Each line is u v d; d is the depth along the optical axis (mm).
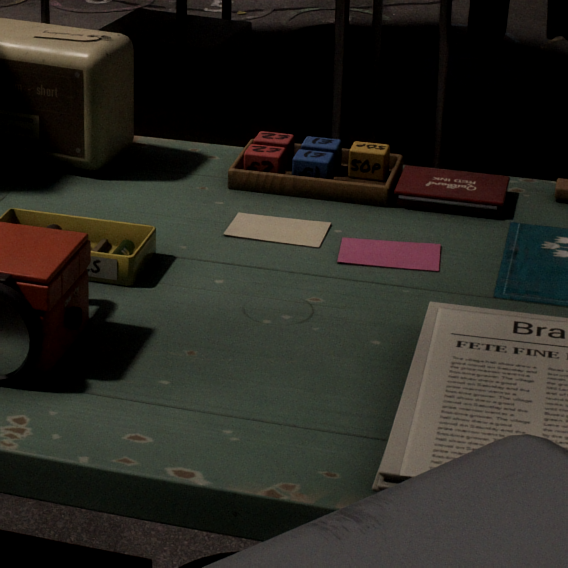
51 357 1234
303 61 3988
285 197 1588
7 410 1190
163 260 1448
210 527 1094
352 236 1491
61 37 1646
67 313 1250
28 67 1637
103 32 1667
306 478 1089
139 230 1453
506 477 239
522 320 1256
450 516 230
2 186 1631
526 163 3787
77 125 1630
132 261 1386
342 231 1503
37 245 1268
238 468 1104
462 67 4024
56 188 1623
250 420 1168
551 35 2882
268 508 1072
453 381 1164
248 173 1599
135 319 1333
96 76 1607
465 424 1103
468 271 1409
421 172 1596
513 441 250
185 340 1295
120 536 2336
